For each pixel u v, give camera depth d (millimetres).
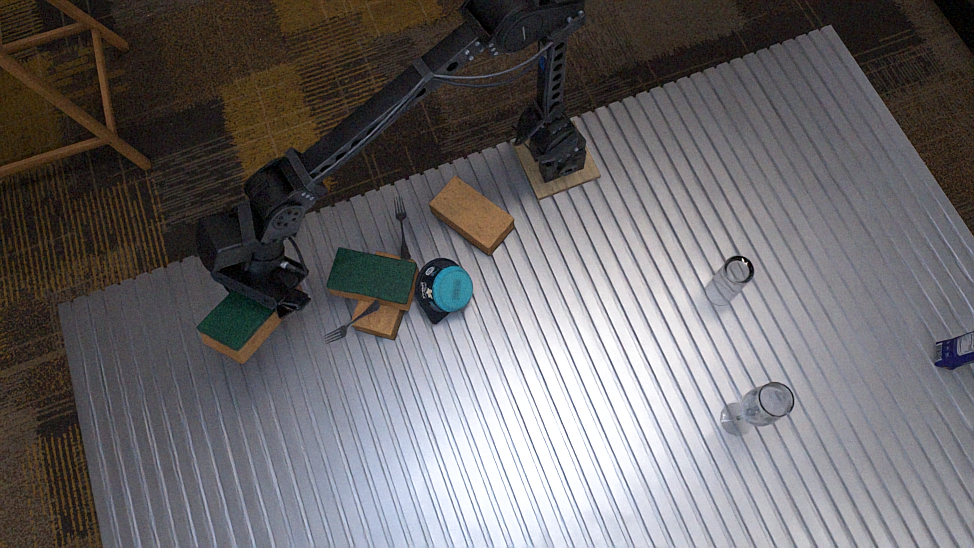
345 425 1314
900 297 1361
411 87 952
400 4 2579
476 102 2429
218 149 2401
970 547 1208
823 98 1513
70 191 2366
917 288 1378
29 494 2037
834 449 1271
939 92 2386
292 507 1268
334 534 1250
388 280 1307
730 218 1427
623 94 2421
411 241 1433
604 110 1520
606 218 1436
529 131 1266
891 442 1271
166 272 1440
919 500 1237
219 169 2375
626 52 2478
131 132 2435
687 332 1364
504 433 1311
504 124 2397
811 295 1368
